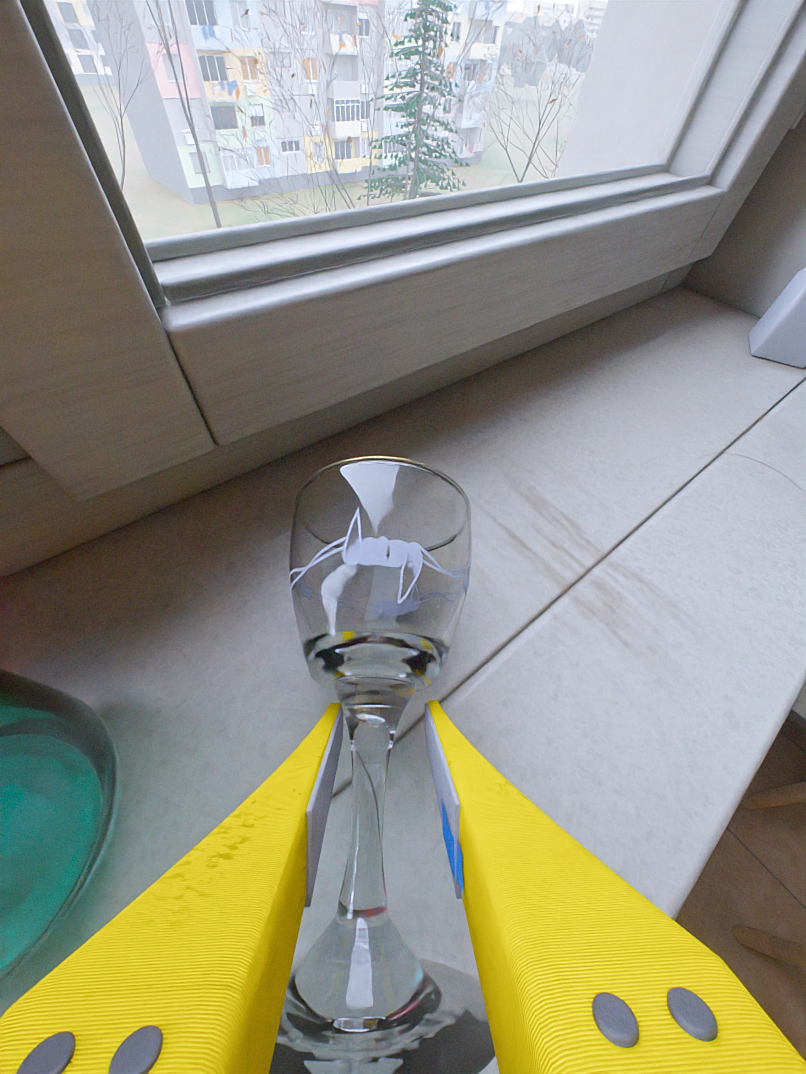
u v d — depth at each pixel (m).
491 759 0.150
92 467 0.147
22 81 0.084
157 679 0.159
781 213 0.366
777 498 0.247
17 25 0.080
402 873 0.128
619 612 0.191
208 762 0.143
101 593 0.179
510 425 0.273
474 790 0.082
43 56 0.086
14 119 0.087
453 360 0.278
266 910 0.054
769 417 0.302
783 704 0.170
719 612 0.195
